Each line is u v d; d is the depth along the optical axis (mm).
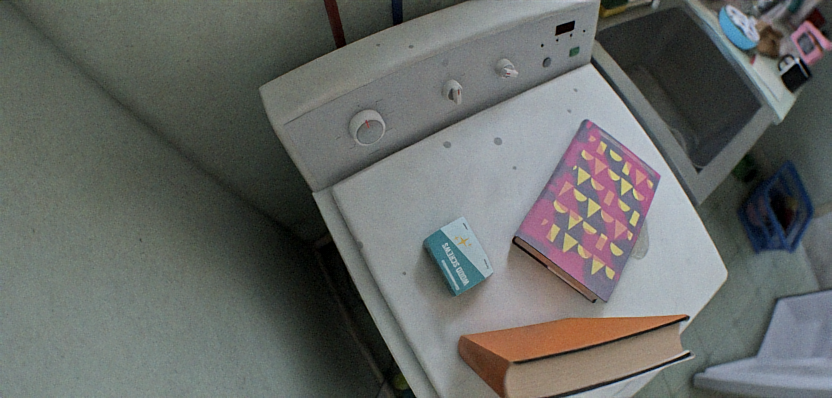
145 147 397
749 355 1170
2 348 95
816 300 949
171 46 346
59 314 158
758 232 1342
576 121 524
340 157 483
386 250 459
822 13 714
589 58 585
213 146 561
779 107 594
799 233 1127
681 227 465
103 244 244
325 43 503
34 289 142
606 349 203
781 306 1170
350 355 1003
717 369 1076
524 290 441
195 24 342
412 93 462
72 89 252
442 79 468
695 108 818
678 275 440
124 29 280
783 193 1292
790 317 1141
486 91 525
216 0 332
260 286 618
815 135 1040
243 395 358
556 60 546
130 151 353
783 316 1149
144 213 340
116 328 215
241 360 404
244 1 357
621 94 584
